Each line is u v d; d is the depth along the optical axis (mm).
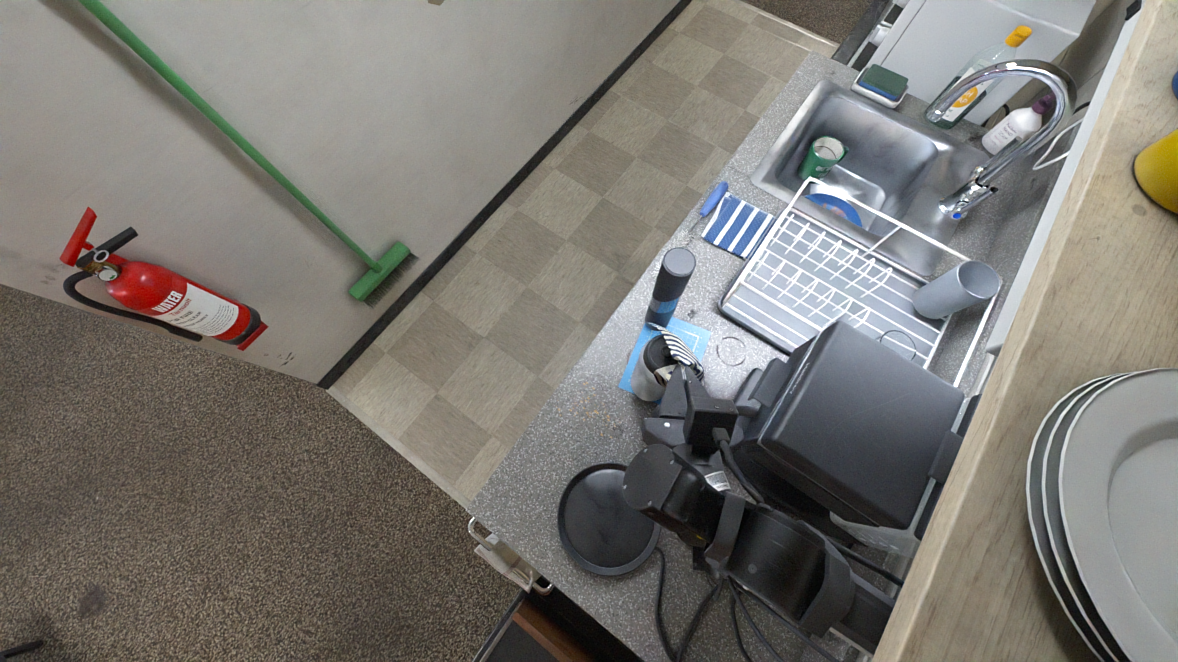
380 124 1239
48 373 1749
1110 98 393
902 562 603
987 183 821
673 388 491
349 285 1498
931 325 821
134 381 1734
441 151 1503
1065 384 291
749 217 898
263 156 989
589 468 720
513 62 1551
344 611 1454
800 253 844
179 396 1712
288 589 1478
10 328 1818
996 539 259
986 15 877
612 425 765
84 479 1607
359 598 1467
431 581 1483
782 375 562
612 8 1875
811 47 2343
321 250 1316
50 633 1440
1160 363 295
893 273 859
